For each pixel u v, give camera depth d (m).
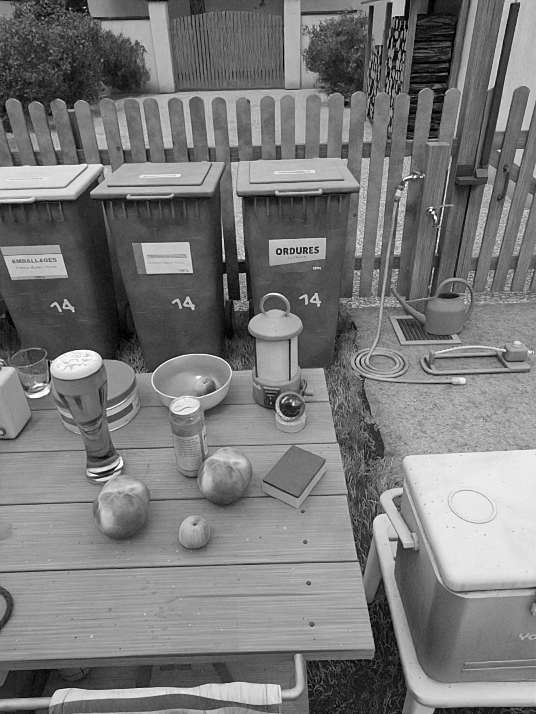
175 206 2.076
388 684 1.353
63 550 0.799
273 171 2.191
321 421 1.040
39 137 2.607
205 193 2.018
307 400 1.100
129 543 0.806
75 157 2.659
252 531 0.818
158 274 2.250
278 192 2.006
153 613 0.709
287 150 2.652
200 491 0.892
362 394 2.389
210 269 2.249
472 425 2.192
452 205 2.624
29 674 1.015
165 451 0.978
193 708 0.623
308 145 2.640
